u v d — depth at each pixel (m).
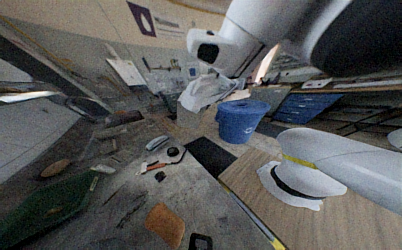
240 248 0.287
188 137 1.943
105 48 2.136
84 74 2.160
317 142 0.246
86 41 2.030
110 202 0.402
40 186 0.513
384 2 0.087
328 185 0.281
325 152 0.231
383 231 0.374
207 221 0.323
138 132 0.862
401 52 0.095
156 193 0.400
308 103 1.609
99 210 0.389
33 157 0.583
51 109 0.919
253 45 0.132
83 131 0.955
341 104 1.847
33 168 0.539
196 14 2.750
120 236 0.330
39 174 0.538
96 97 2.261
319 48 0.116
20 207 0.430
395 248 0.354
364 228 0.374
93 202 0.413
